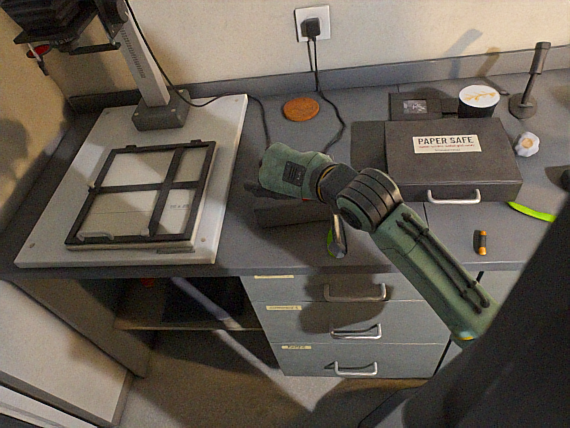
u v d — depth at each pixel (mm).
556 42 984
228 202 897
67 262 829
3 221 980
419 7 942
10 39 1026
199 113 1101
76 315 1156
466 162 775
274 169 651
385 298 875
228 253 804
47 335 1106
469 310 512
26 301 1039
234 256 797
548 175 804
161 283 1414
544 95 963
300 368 1281
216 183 907
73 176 1008
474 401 221
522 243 715
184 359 1549
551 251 135
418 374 1247
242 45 1049
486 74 1045
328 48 1039
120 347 1372
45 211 938
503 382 180
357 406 1345
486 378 201
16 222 967
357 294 870
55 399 1162
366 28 991
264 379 1452
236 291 1293
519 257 698
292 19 987
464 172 759
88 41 1071
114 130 1114
